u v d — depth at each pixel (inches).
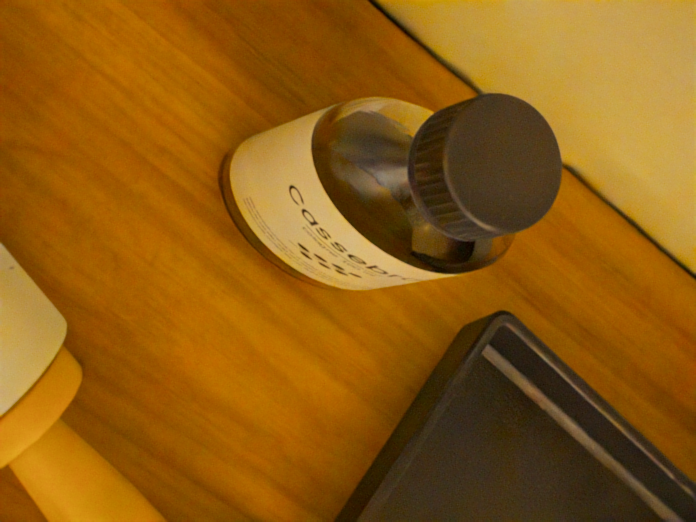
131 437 19.85
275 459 20.57
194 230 20.38
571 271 22.54
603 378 22.61
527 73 21.37
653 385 22.93
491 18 20.71
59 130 19.79
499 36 20.97
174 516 19.98
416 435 20.42
